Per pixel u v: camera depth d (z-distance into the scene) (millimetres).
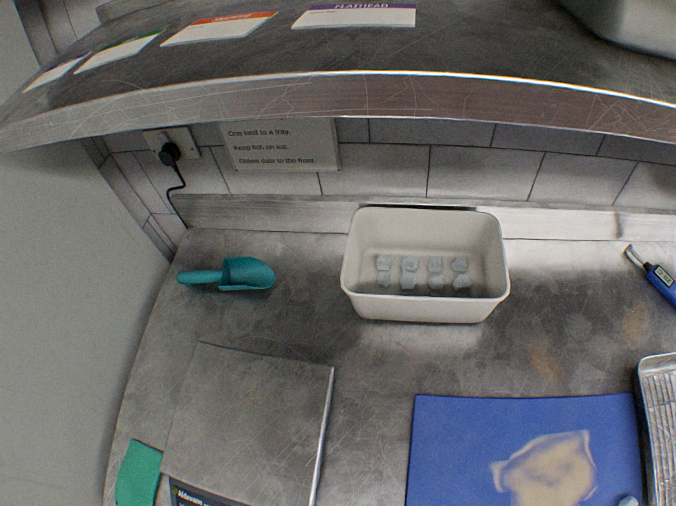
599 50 197
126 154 581
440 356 555
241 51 185
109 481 357
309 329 585
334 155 577
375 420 485
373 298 501
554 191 629
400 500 404
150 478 375
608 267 663
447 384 523
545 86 159
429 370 539
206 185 652
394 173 615
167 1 347
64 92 185
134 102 168
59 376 375
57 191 405
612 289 628
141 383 491
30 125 171
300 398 436
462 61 167
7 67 255
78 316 447
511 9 246
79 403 408
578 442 433
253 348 556
